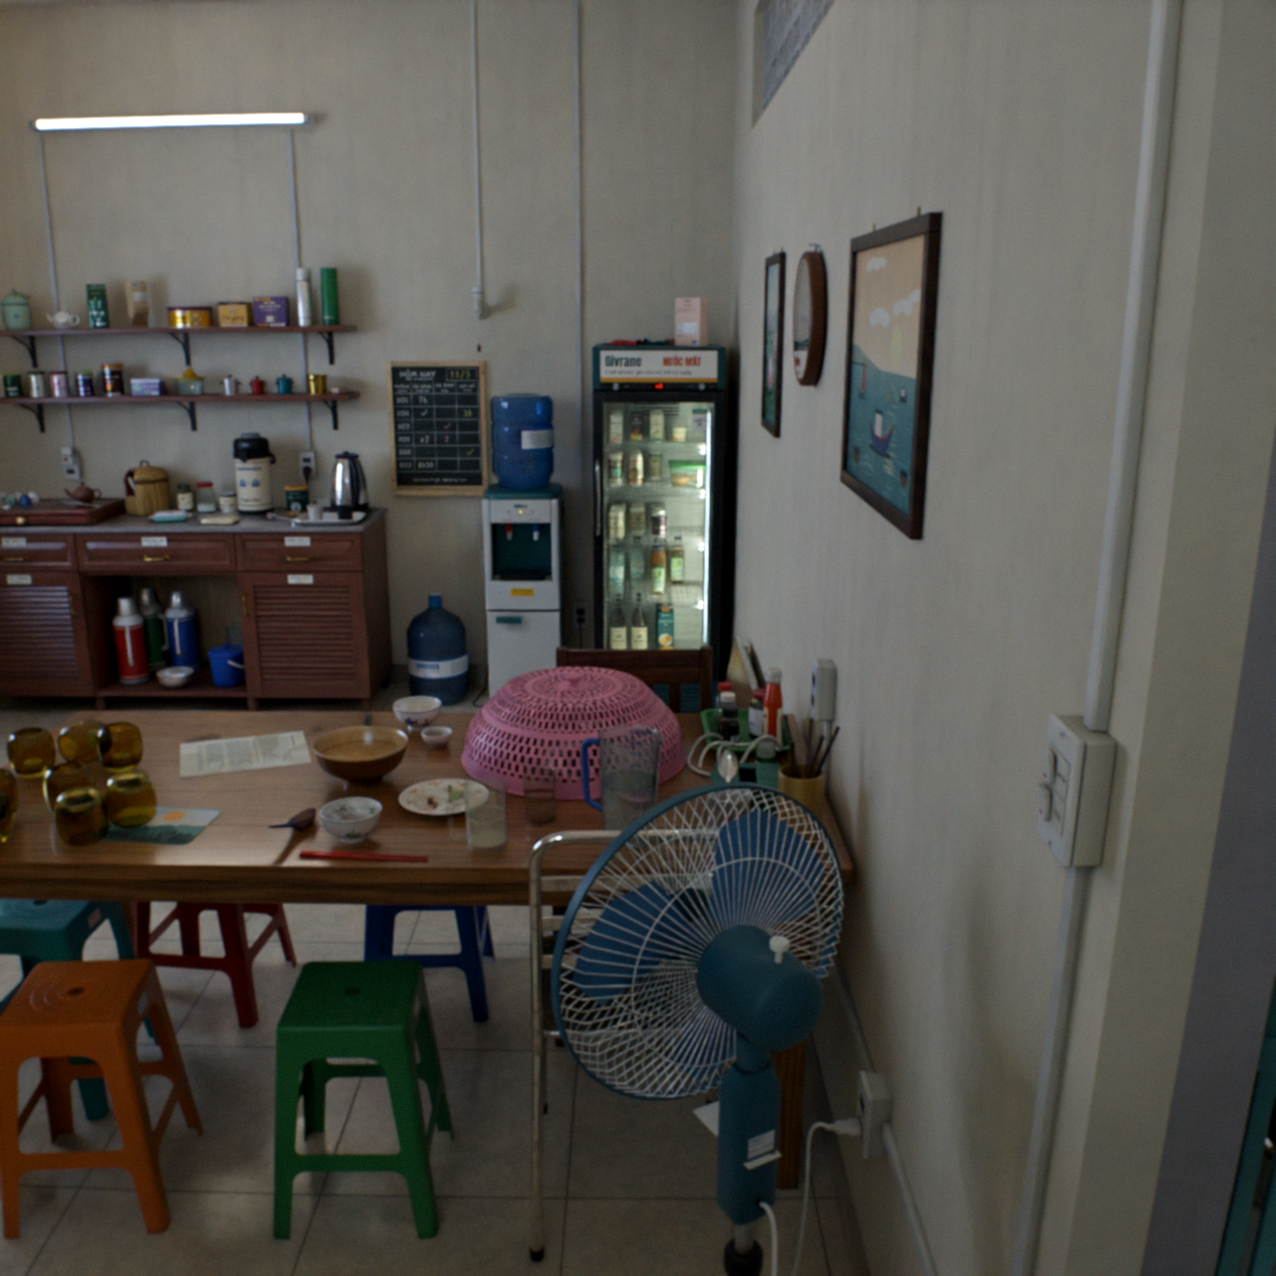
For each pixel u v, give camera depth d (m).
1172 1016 1.020
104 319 5.029
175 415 5.264
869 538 2.080
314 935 3.335
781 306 3.262
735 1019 1.353
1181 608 0.919
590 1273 2.146
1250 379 0.870
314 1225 2.255
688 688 5.014
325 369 5.208
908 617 1.780
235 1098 2.627
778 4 3.702
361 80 4.879
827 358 2.534
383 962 2.357
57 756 2.621
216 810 2.339
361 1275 2.135
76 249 5.065
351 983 2.280
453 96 4.897
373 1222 2.265
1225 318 0.858
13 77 4.869
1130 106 0.959
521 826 2.278
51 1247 2.179
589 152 4.958
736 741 2.655
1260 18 0.801
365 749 2.567
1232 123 0.820
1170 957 1.004
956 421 1.510
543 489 5.010
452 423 5.261
